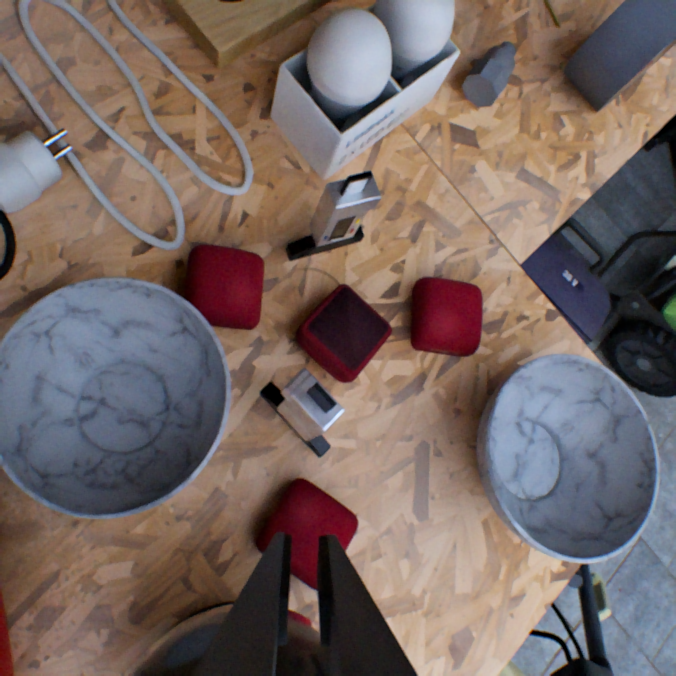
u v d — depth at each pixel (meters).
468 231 0.495
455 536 0.429
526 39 0.562
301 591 0.395
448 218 0.493
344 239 0.436
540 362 0.411
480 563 0.429
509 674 0.558
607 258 1.500
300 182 0.468
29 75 0.435
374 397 0.440
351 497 0.418
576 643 0.716
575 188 0.533
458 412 0.453
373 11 0.434
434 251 0.482
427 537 0.424
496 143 0.524
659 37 0.466
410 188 0.491
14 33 0.440
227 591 0.384
